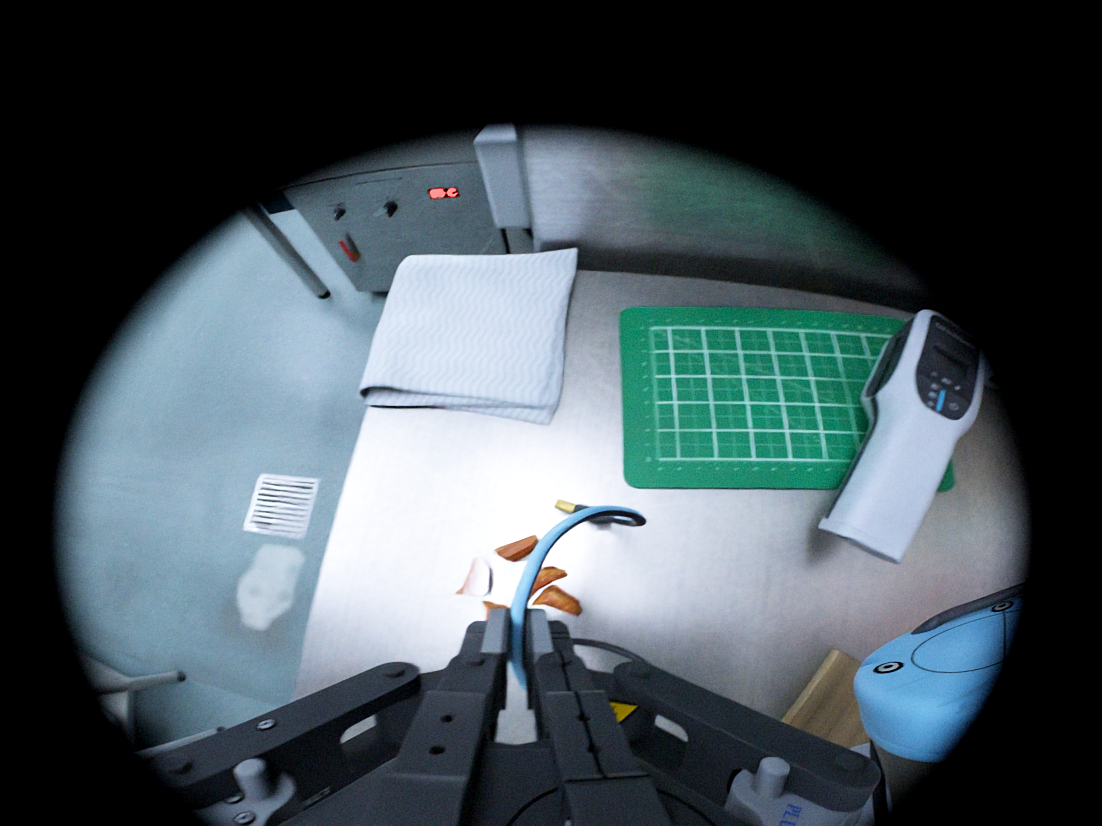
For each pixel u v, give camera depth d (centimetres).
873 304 30.1
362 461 31.1
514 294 32.2
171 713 104.4
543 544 14.5
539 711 10.4
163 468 120.6
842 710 23.8
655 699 8.9
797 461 27.8
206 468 118.7
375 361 30.9
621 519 25.0
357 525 30.1
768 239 28.1
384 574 29.2
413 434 31.2
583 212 28.6
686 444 28.7
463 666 10.1
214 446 120.0
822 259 28.8
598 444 29.7
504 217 31.9
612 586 27.6
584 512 16.1
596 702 8.0
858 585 26.1
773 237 27.8
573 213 28.9
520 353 30.9
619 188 25.9
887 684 11.1
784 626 26.1
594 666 26.7
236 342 127.8
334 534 30.2
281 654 105.0
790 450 28.0
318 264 131.6
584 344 31.4
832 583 26.3
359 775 8.4
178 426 123.3
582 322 31.8
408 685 9.3
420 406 31.6
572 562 28.2
